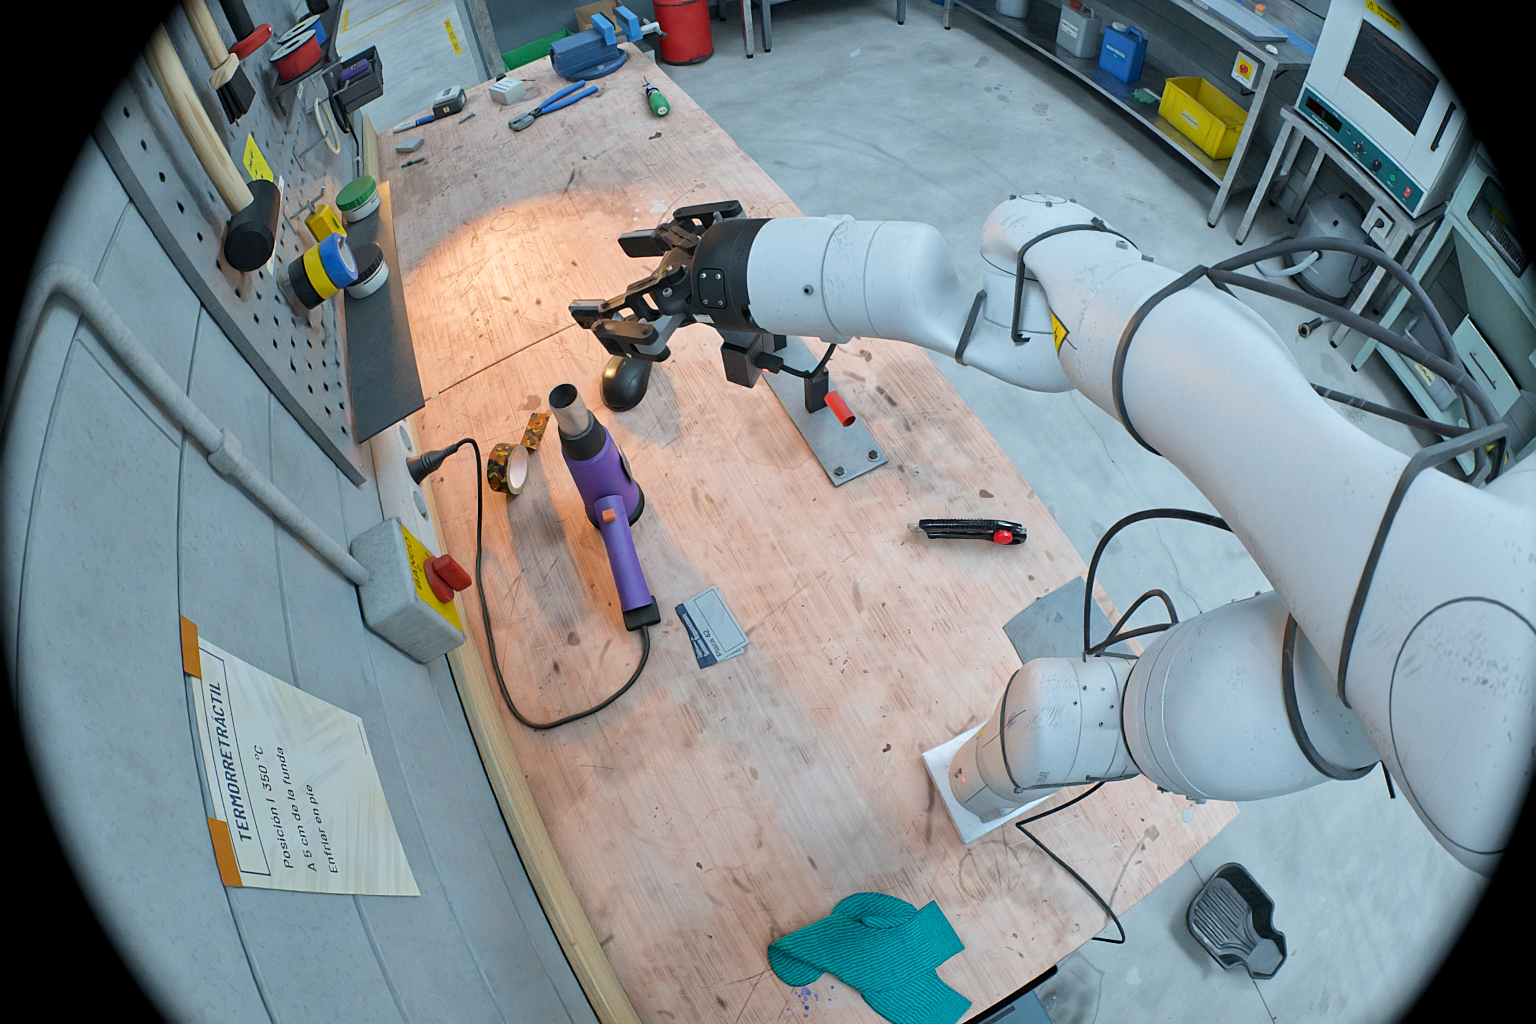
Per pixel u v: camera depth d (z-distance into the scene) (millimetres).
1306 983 1207
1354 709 135
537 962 548
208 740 276
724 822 750
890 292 373
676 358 1046
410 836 467
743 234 418
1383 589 116
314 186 816
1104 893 680
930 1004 636
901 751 777
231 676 327
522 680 833
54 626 179
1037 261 298
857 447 953
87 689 191
